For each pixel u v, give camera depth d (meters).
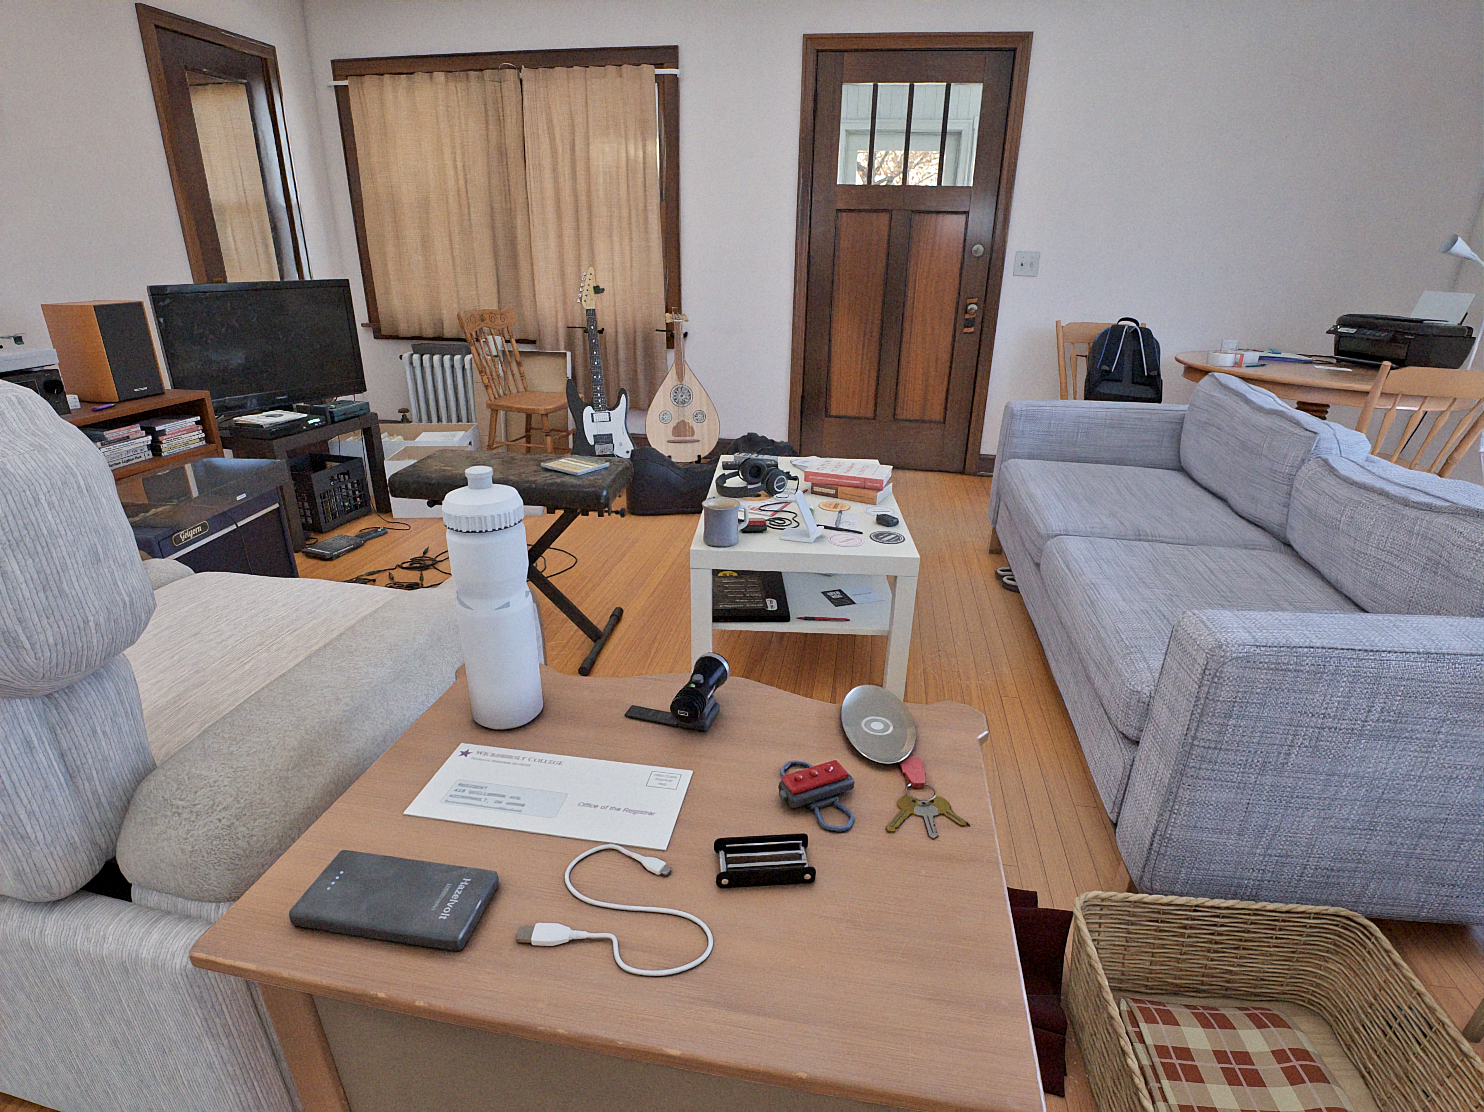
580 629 2.226
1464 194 3.235
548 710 0.809
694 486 3.324
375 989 0.496
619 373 4.094
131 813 0.788
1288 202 3.373
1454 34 3.029
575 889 0.582
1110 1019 0.967
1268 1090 1.023
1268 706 1.059
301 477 2.981
